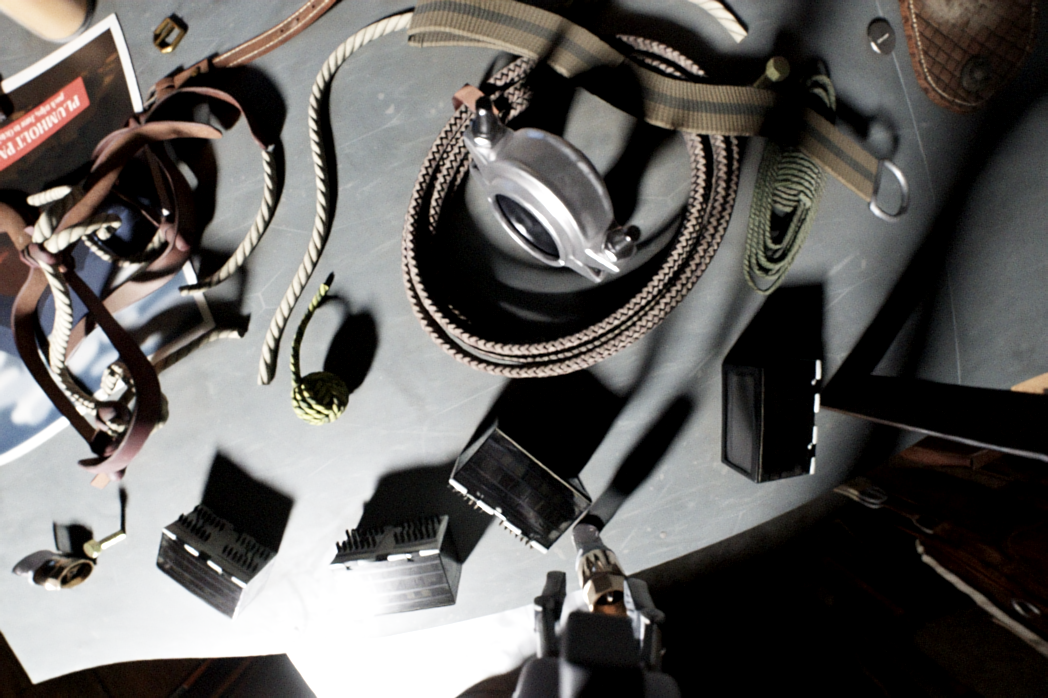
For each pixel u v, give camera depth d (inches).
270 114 8.40
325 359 9.03
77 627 10.11
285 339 8.98
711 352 9.04
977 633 25.39
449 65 8.31
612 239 6.00
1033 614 18.85
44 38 8.02
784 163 7.70
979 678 22.94
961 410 5.68
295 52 8.23
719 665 51.99
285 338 8.98
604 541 9.55
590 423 9.21
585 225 5.87
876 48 7.91
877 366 9.09
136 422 6.60
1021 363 9.12
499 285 8.86
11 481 9.48
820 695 40.62
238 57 8.10
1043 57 8.15
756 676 49.46
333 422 9.20
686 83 7.06
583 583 7.29
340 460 9.30
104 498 9.49
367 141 8.50
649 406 9.17
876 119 8.37
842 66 8.23
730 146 7.54
